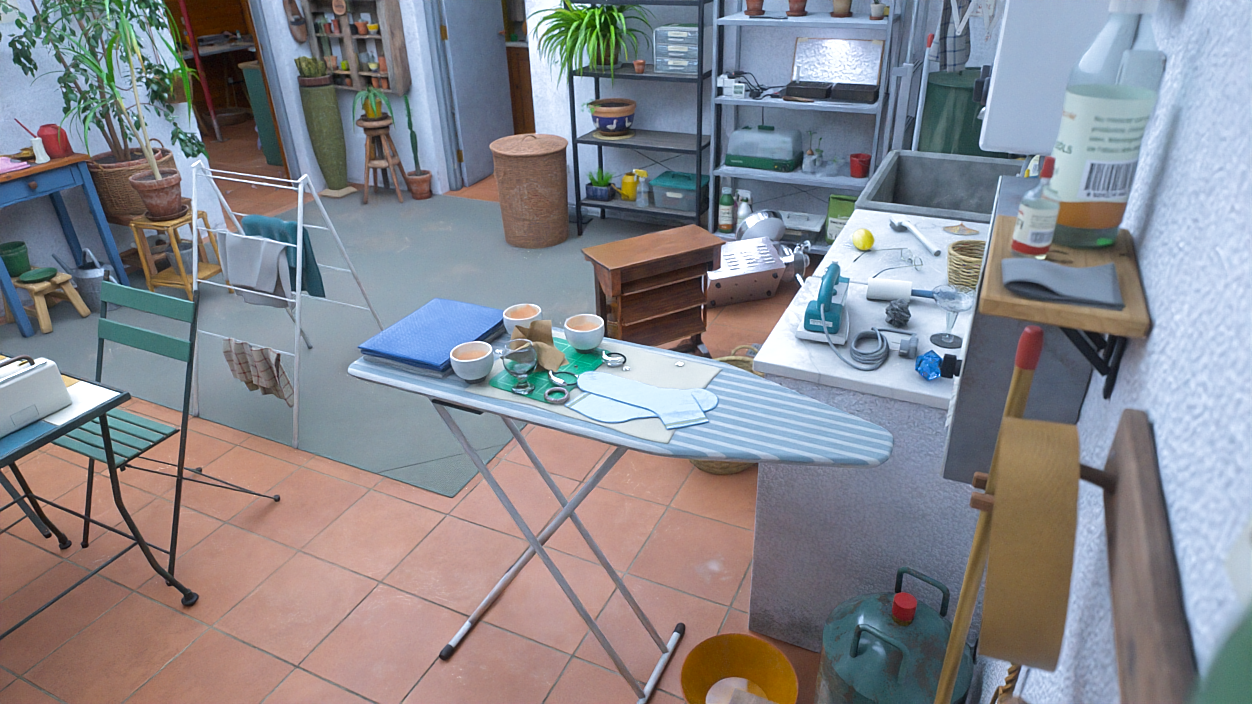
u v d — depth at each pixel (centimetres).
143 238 420.7
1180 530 54.3
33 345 376.3
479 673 206.2
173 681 206.6
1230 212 57.7
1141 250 86.9
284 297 299.8
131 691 204.2
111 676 208.4
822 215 453.7
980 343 106.9
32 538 256.8
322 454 292.6
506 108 612.1
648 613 222.5
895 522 179.6
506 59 601.0
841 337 177.6
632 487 271.7
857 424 149.0
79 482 282.3
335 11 519.6
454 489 272.6
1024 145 137.4
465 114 562.8
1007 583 63.1
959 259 202.5
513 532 253.4
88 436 228.2
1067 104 85.8
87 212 435.8
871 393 166.7
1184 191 72.9
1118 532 61.5
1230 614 42.8
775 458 141.4
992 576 63.6
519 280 428.9
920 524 177.0
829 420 150.4
